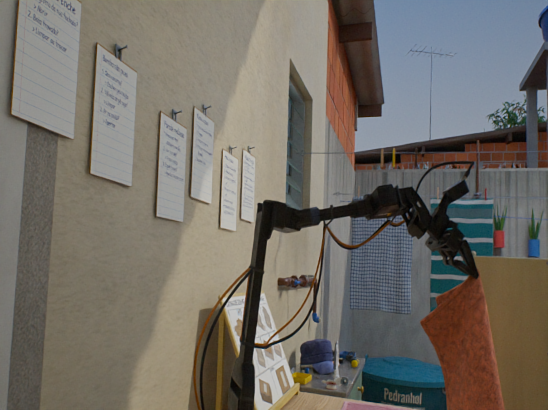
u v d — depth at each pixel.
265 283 1.994
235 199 1.622
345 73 4.564
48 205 0.791
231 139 1.597
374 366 4.248
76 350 0.862
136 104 1.042
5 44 0.704
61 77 0.808
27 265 0.749
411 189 1.048
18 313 0.733
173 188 1.195
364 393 4.210
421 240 4.956
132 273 1.034
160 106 1.142
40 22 0.762
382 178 5.139
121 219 0.992
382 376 4.013
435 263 3.447
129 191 1.019
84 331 0.883
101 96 0.914
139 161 1.056
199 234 1.362
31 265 0.757
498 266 1.220
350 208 1.003
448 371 1.106
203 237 1.388
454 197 1.042
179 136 1.226
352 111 5.154
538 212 4.623
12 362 0.723
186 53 1.270
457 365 1.082
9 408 0.718
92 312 0.904
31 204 0.755
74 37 0.839
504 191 4.737
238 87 1.656
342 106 4.400
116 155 0.961
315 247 3.050
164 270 1.169
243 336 0.908
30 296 0.756
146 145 1.083
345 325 4.551
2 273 0.703
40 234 0.775
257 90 1.862
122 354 1.001
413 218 1.054
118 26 0.974
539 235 4.604
